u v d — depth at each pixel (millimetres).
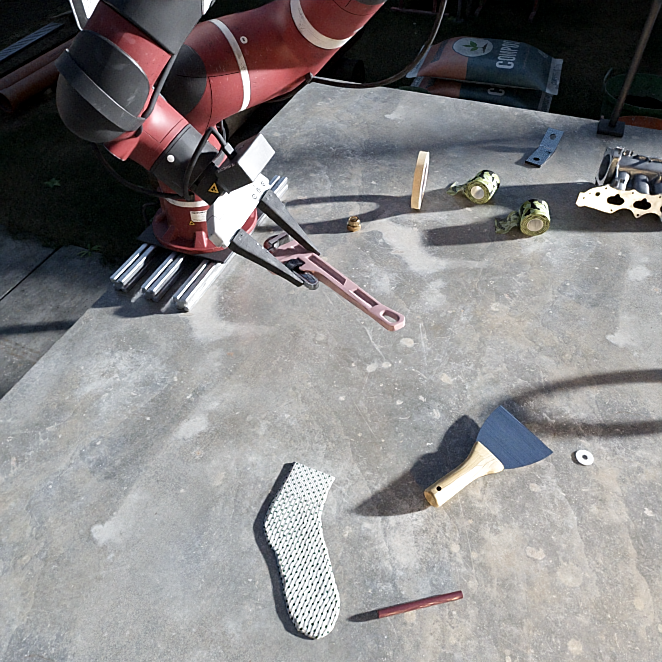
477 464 783
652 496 771
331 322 1005
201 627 678
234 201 774
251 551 737
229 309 1034
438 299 1036
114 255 2546
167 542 748
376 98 1566
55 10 4665
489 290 1047
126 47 560
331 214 1217
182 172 730
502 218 1190
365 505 774
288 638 667
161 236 1109
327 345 969
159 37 563
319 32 815
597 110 3281
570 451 820
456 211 1211
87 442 854
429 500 766
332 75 3009
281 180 1256
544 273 1074
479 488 786
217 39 829
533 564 716
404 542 739
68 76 567
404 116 1494
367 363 940
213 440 850
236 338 986
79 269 2493
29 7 4736
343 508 772
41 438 861
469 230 1167
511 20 4224
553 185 1265
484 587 699
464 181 1286
